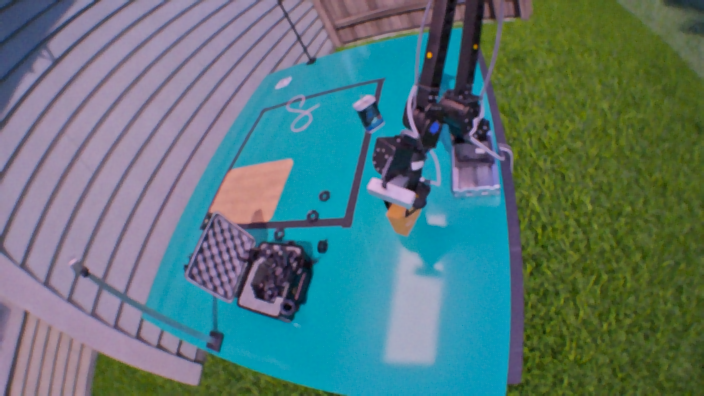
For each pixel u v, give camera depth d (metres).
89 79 0.889
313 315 0.711
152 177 1.347
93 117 0.953
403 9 2.968
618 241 1.116
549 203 1.367
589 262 1.135
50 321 0.622
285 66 2.538
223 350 0.722
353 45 3.427
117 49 1.019
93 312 0.891
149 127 1.306
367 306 0.681
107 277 1.017
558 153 1.511
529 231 1.367
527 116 1.787
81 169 0.910
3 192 0.470
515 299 0.569
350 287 0.726
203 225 0.701
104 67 0.964
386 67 1.315
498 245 0.655
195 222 1.128
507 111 1.895
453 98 0.640
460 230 0.715
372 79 1.285
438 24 0.496
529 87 1.974
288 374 0.629
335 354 0.630
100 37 0.888
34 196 0.642
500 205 0.713
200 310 0.838
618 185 1.272
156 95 1.339
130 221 1.197
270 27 2.292
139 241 1.233
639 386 0.644
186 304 0.874
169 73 1.398
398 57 1.343
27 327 1.082
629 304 0.902
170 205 1.458
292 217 0.938
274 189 1.048
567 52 2.093
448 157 0.865
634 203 1.170
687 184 1.016
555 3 2.793
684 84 1.337
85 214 0.930
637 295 0.872
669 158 1.148
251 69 2.106
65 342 1.484
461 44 0.580
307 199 0.962
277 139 1.252
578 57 1.995
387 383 0.553
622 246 1.091
